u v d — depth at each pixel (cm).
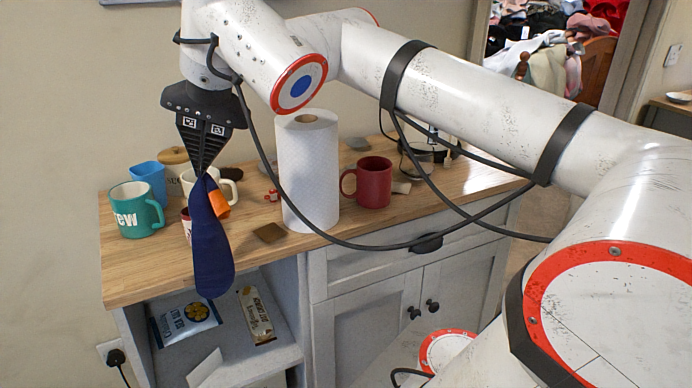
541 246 236.5
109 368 135.6
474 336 67.0
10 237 105.6
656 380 24.3
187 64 53.8
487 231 117.8
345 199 104.5
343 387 122.0
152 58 101.8
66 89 96.9
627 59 190.9
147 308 124.9
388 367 87.3
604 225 25.0
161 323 115.7
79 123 101.1
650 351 23.9
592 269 24.2
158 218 93.5
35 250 109.6
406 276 110.8
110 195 88.4
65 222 109.8
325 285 99.1
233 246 88.8
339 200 104.1
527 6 393.9
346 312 107.9
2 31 87.5
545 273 26.2
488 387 35.6
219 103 59.6
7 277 109.5
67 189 106.4
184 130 66.1
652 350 23.8
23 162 99.6
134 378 141.7
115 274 81.6
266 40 44.8
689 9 184.9
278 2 108.7
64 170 104.2
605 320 24.9
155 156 112.3
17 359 120.6
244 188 108.9
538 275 26.5
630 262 22.7
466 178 113.4
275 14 47.4
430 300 119.6
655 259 21.9
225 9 46.3
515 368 32.9
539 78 286.0
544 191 286.6
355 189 108.5
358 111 133.8
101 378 136.0
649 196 26.5
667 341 23.1
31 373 124.5
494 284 131.5
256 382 114.1
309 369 113.3
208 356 104.8
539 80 285.8
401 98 47.7
